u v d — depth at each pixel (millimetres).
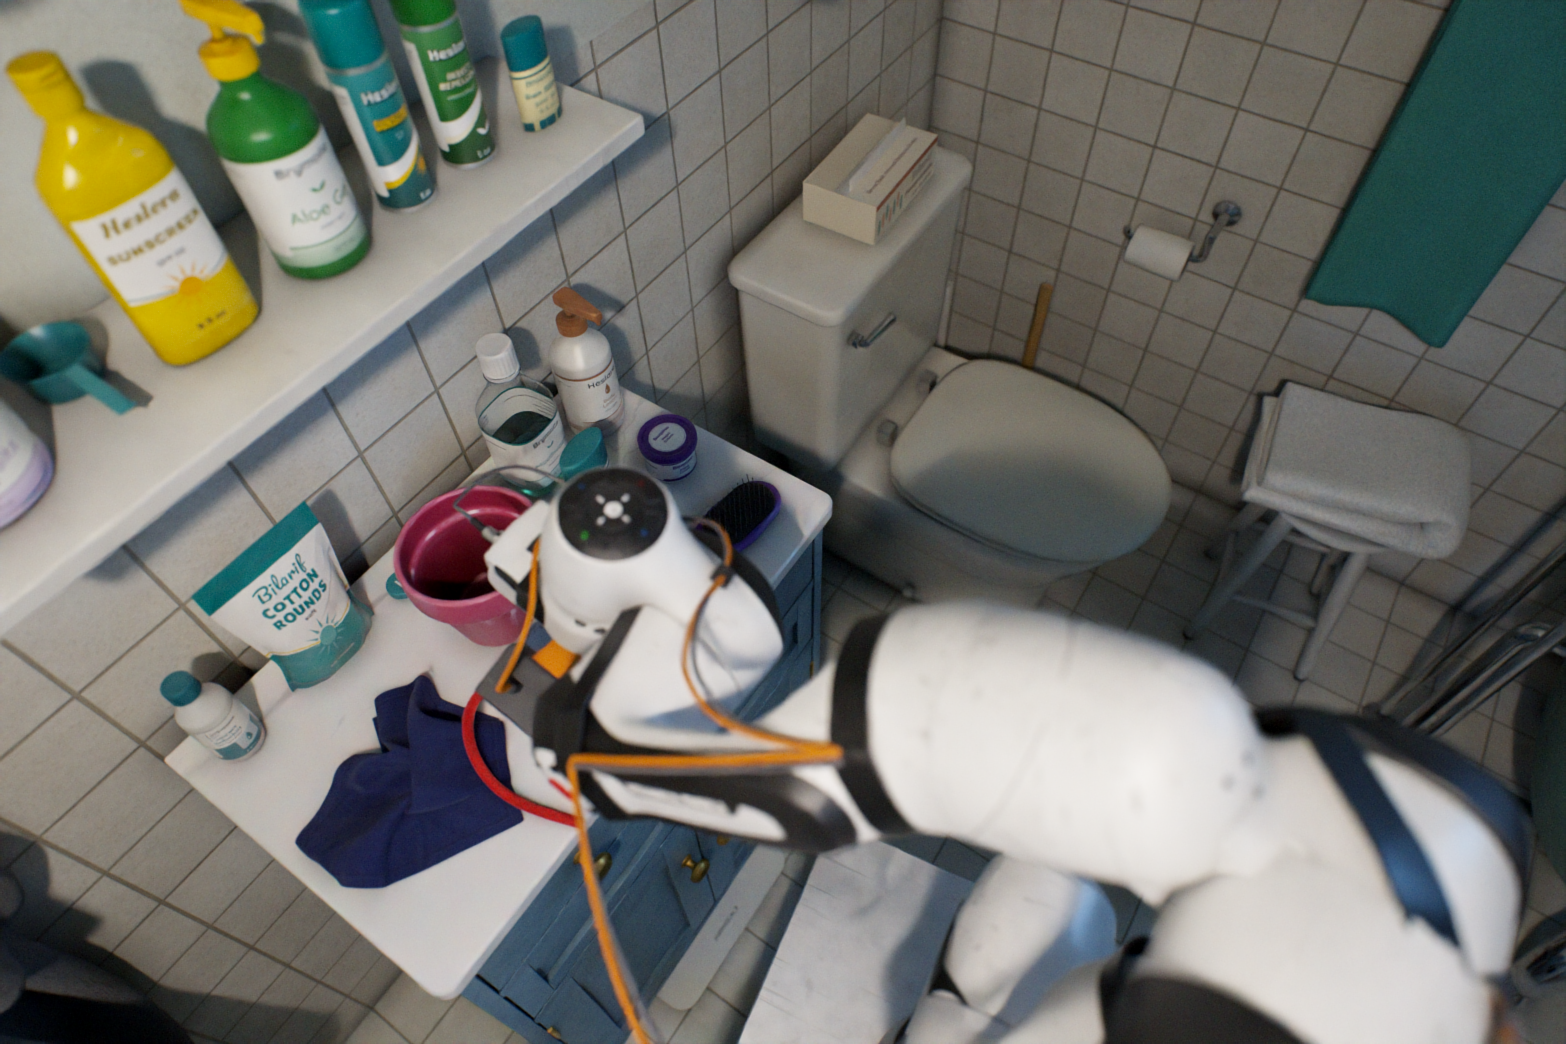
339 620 962
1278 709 419
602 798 575
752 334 1540
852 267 1448
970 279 2138
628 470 624
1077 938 642
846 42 1504
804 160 1556
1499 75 1236
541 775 928
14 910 835
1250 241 1711
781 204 1555
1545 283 1488
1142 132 1688
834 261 1456
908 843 1728
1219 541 2018
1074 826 378
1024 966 628
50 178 570
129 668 896
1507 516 1790
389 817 876
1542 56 1202
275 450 927
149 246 621
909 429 1720
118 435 650
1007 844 413
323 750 945
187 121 727
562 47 1012
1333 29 1419
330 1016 1478
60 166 569
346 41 676
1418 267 1454
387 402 1022
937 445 1693
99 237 598
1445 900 354
